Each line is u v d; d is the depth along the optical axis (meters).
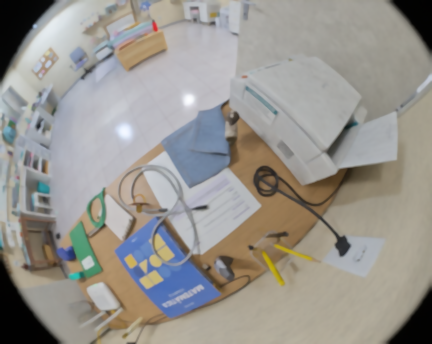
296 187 0.370
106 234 0.322
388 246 0.080
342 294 0.091
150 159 0.394
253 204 0.356
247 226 0.342
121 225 0.322
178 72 1.574
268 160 0.393
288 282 0.213
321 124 0.229
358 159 0.184
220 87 1.460
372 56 0.190
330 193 0.363
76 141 1.304
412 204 0.068
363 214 0.193
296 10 0.289
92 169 1.176
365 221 0.173
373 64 0.213
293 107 0.238
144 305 0.254
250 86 0.287
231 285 0.293
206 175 0.375
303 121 0.232
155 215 0.341
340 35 0.246
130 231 0.331
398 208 0.101
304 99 0.247
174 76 1.548
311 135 0.234
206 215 0.349
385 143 0.133
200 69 1.580
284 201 0.359
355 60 0.283
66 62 1.170
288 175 0.380
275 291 0.211
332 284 0.125
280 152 0.366
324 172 0.254
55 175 1.146
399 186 0.122
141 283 0.263
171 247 0.302
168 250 0.300
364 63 0.252
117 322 0.197
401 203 0.098
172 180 0.374
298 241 0.342
